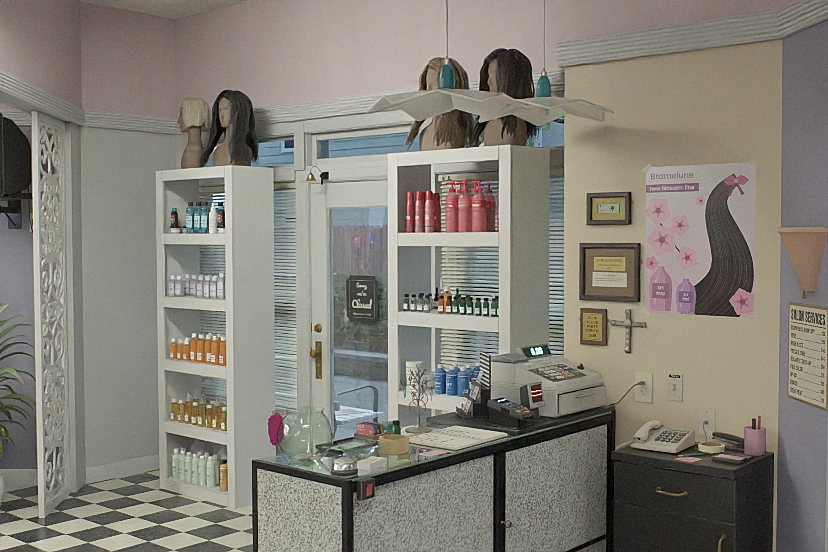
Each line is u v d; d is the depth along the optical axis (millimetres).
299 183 6570
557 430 3896
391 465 5407
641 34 4200
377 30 6078
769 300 3907
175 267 6846
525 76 4960
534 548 3810
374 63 6103
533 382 4015
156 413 7361
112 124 7005
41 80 5923
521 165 4906
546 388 3976
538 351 4289
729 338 4019
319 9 6399
